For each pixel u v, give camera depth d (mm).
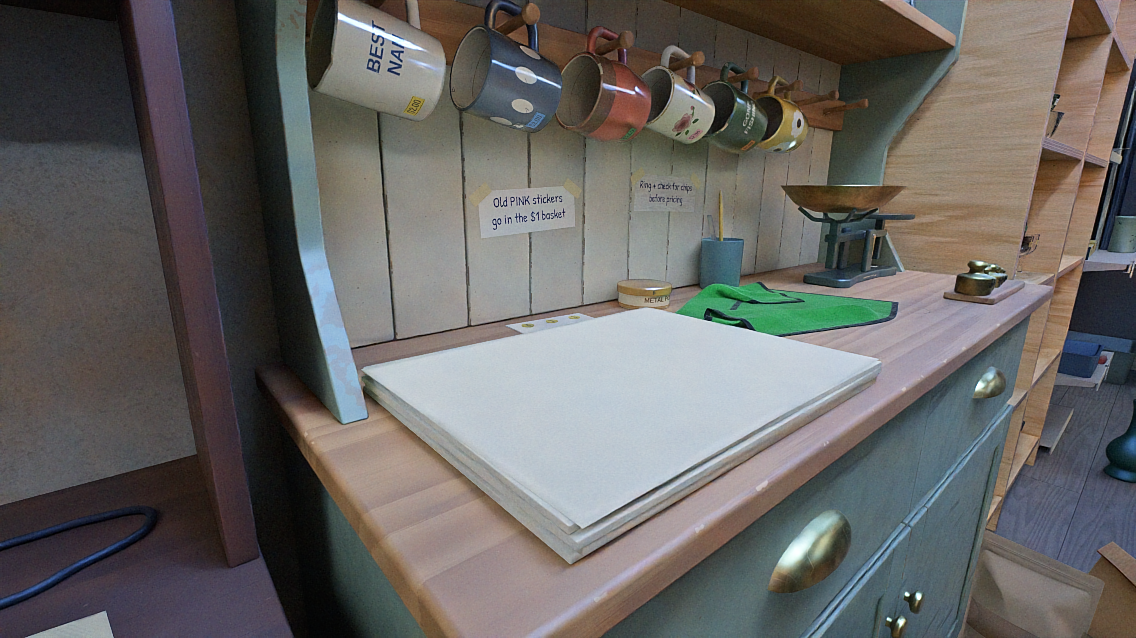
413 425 362
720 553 325
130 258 435
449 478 306
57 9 370
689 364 441
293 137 378
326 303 394
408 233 561
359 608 374
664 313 622
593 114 574
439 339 585
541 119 536
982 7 976
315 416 387
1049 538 1563
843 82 1116
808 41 933
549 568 234
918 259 1119
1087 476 1904
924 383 485
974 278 786
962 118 1024
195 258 298
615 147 733
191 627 296
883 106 1066
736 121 737
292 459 493
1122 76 1650
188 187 289
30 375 408
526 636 199
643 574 236
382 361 510
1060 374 2015
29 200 390
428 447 342
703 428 324
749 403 362
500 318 660
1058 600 1039
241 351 501
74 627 295
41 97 384
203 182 457
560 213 690
